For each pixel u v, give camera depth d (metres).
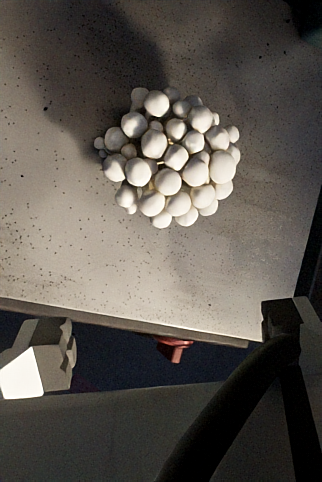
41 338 0.145
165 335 0.434
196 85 0.400
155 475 0.088
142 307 0.400
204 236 0.417
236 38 0.411
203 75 0.402
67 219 0.368
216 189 0.342
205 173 0.319
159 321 0.407
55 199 0.363
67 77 0.358
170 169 0.315
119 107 0.376
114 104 0.374
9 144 0.346
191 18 0.393
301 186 0.453
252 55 0.419
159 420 0.099
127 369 1.287
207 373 1.389
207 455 0.075
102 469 0.090
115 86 0.373
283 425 0.095
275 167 0.439
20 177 0.351
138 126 0.312
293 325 0.141
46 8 0.347
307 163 0.453
